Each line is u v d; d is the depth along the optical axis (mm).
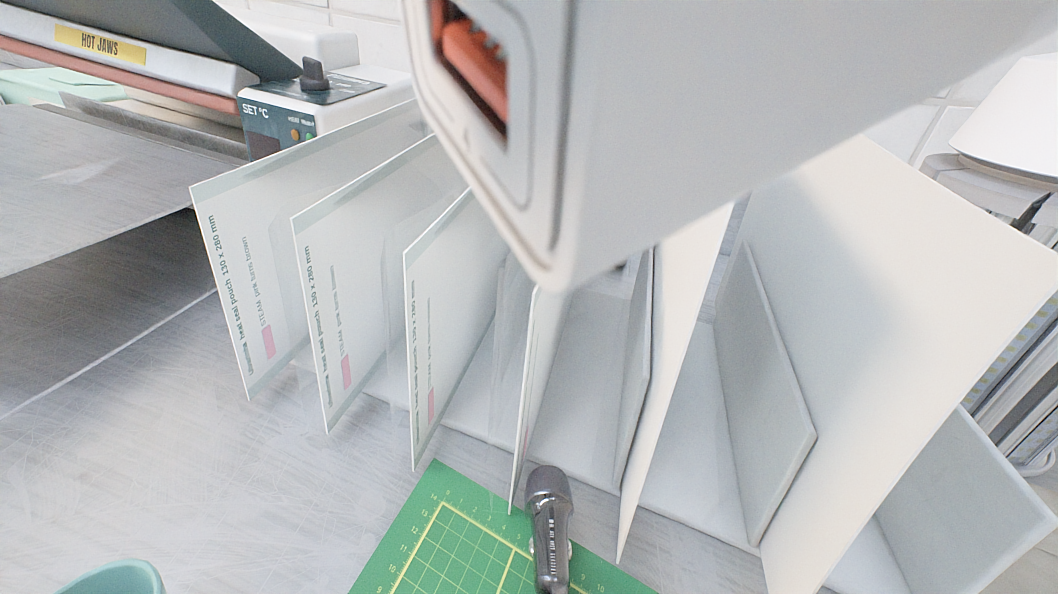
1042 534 193
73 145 443
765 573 237
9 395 292
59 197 362
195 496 247
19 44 469
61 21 444
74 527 233
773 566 231
